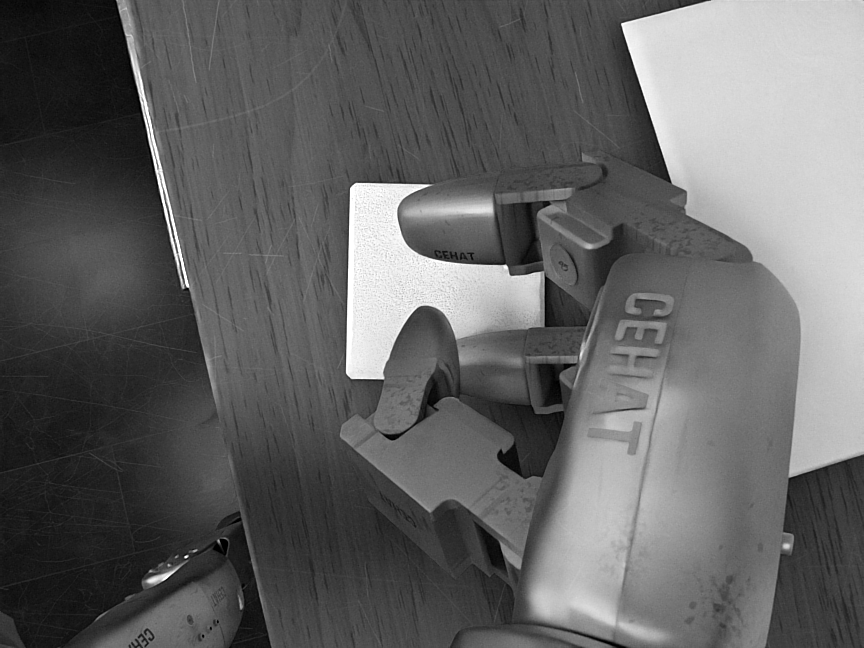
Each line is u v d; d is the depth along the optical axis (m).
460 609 0.246
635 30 0.258
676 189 0.155
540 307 0.247
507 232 0.179
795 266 0.253
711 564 0.098
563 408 0.220
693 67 0.258
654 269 0.130
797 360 0.124
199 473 1.124
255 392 0.250
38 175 1.154
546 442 0.252
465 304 0.246
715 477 0.101
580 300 0.166
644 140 0.263
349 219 0.256
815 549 0.253
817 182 0.256
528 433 0.252
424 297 0.246
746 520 0.100
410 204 0.187
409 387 0.165
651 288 0.126
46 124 1.161
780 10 0.261
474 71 0.263
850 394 0.250
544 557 0.108
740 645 0.097
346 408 0.251
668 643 0.094
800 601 0.251
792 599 0.251
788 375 0.117
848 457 0.248
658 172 0.262
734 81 0.258
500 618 0.247
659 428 0.107
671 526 0.101
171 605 0.532
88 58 1.173
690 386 0.109
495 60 0.263
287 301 0.253
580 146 0.262
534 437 0.252
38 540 1.106
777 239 0.254
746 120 0.257
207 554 0.737
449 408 0.160
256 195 0.256
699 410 0.107
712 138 0.256
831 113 0.258
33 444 1.118
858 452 0.248
